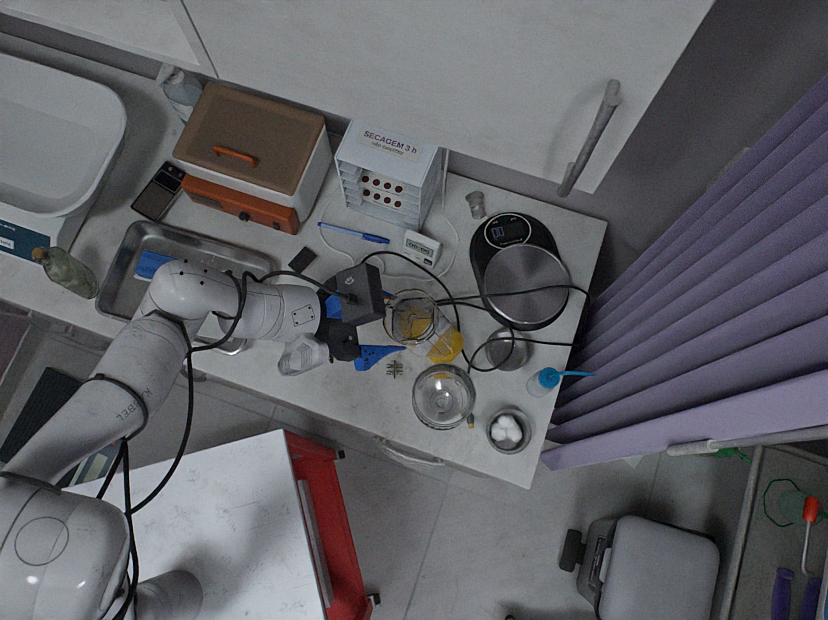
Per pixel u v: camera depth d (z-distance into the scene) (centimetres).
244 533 108.2
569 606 187.5
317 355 76.4
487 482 197.1
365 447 200.3
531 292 118.3
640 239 129.1
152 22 68.7
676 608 153.2
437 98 57.9
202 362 118.5
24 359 204.9
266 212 117.1
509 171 121.8
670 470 197.2
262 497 109.7
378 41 53.1
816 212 56.9
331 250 124.0
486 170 124.5
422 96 58.4
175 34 68.3
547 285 118.4
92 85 116.6
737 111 85.9
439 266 122.8
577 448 123.3
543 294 118.0
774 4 68.8
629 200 116.6
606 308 130.5
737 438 69.7
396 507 195.5
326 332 82.6
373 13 50.0
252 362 118.4
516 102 54.4
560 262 119.2
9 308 191.6
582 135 55.6
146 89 134.0
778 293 64.2
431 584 189.6
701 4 38.8
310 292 80.2
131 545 56.2
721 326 68.3
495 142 61.4
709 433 73.4
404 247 120.6
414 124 63.5
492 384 116.7
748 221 75.8
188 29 61.4
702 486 195.9
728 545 191.3
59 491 45.0
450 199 126.5
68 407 52.2
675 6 39.6
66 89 119.7
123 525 45.8
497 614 187.2
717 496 195.0
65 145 121.8
